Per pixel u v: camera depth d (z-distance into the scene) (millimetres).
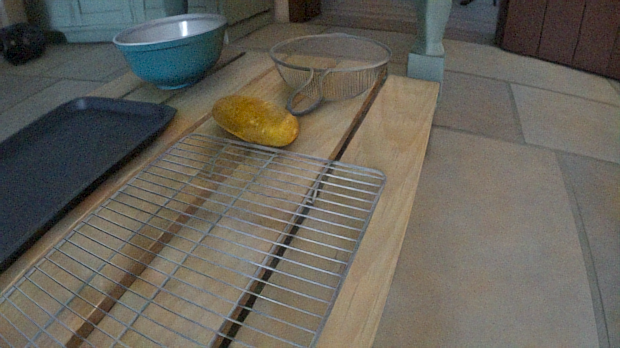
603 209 608
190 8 1406
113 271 304
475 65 1252
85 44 1740
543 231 572
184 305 278
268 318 270
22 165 449
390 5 2173
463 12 2092
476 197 651
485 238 566
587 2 1136
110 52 1532
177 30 711
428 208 631
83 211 370
